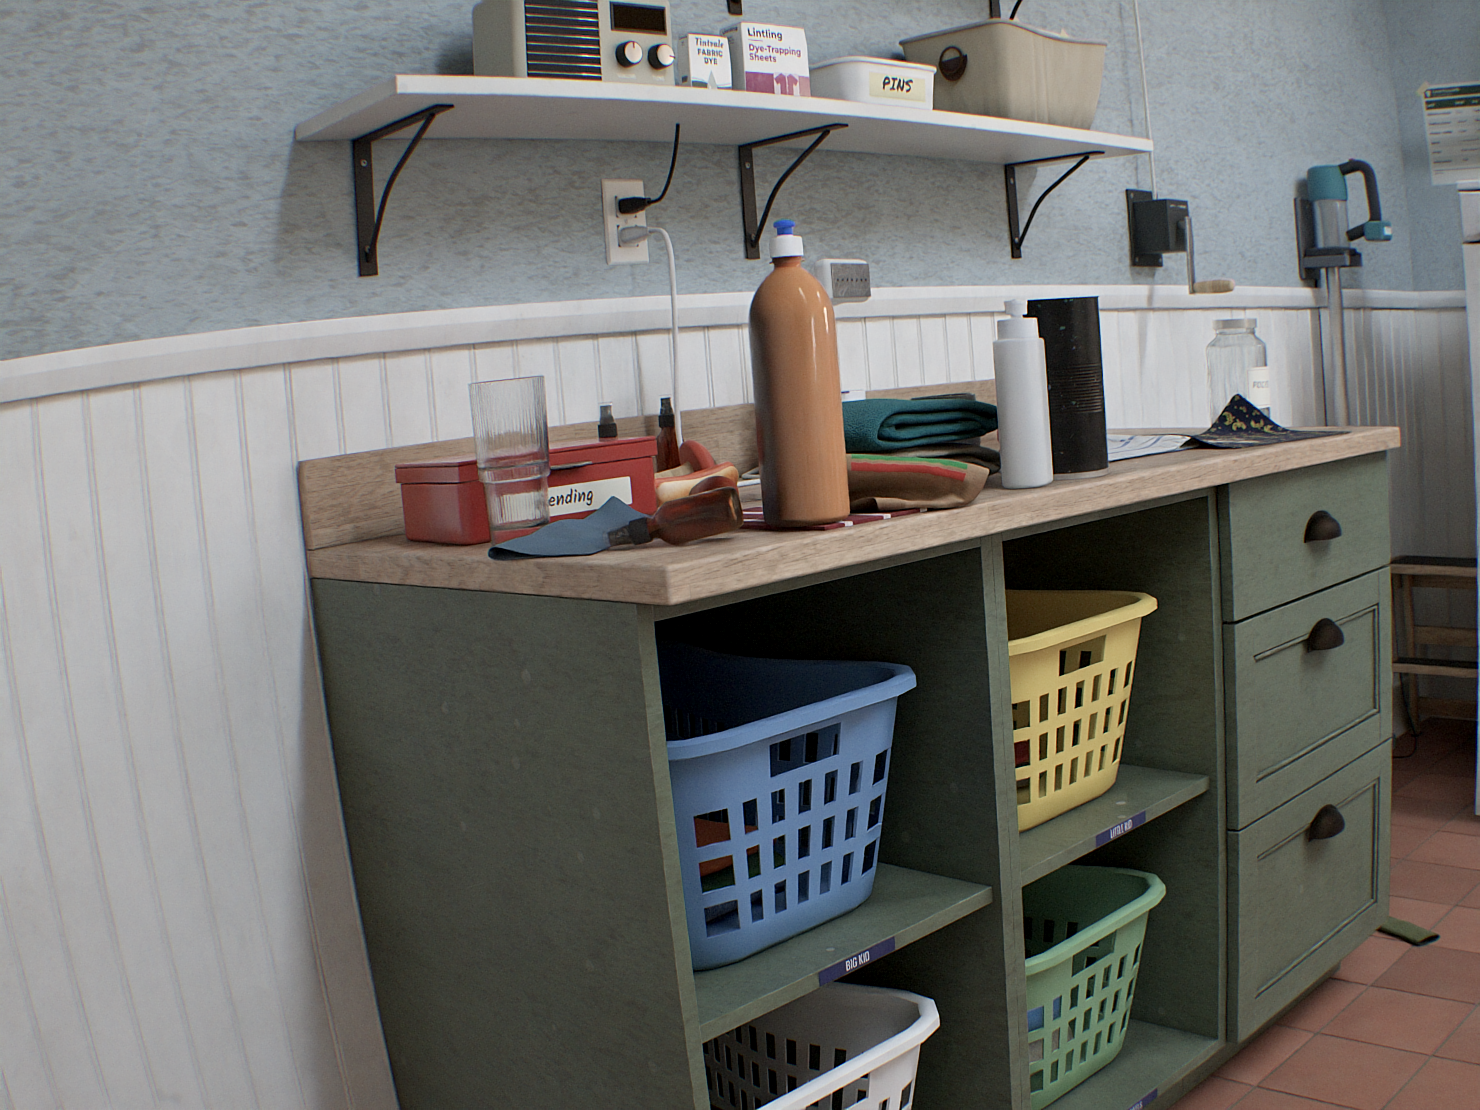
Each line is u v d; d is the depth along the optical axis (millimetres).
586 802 1333
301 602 1633
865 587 1681
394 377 1702
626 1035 1365
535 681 1353
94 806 1450
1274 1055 2205
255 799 1601
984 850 1633
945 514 1445
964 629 1596
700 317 2024
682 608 1271
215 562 1548
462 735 1460
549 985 1440
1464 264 2930
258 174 1538
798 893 1650
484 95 1486
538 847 1403
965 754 1626
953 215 2423
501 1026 1525
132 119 1408
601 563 1257
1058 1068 1878
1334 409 3399
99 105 1373
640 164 1945
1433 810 3261
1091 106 2336
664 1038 1324
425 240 1715
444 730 1483
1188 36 2950
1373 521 2245
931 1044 1743
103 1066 1454
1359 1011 2314
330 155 1605
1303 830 2134
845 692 1648
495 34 1609
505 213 1796
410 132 1636
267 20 1515
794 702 1677
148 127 1425
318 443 1634
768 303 1329
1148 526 1967
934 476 1446
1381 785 2336
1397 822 3210
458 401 1771
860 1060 1539
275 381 1586
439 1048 1638
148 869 1502
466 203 1752
